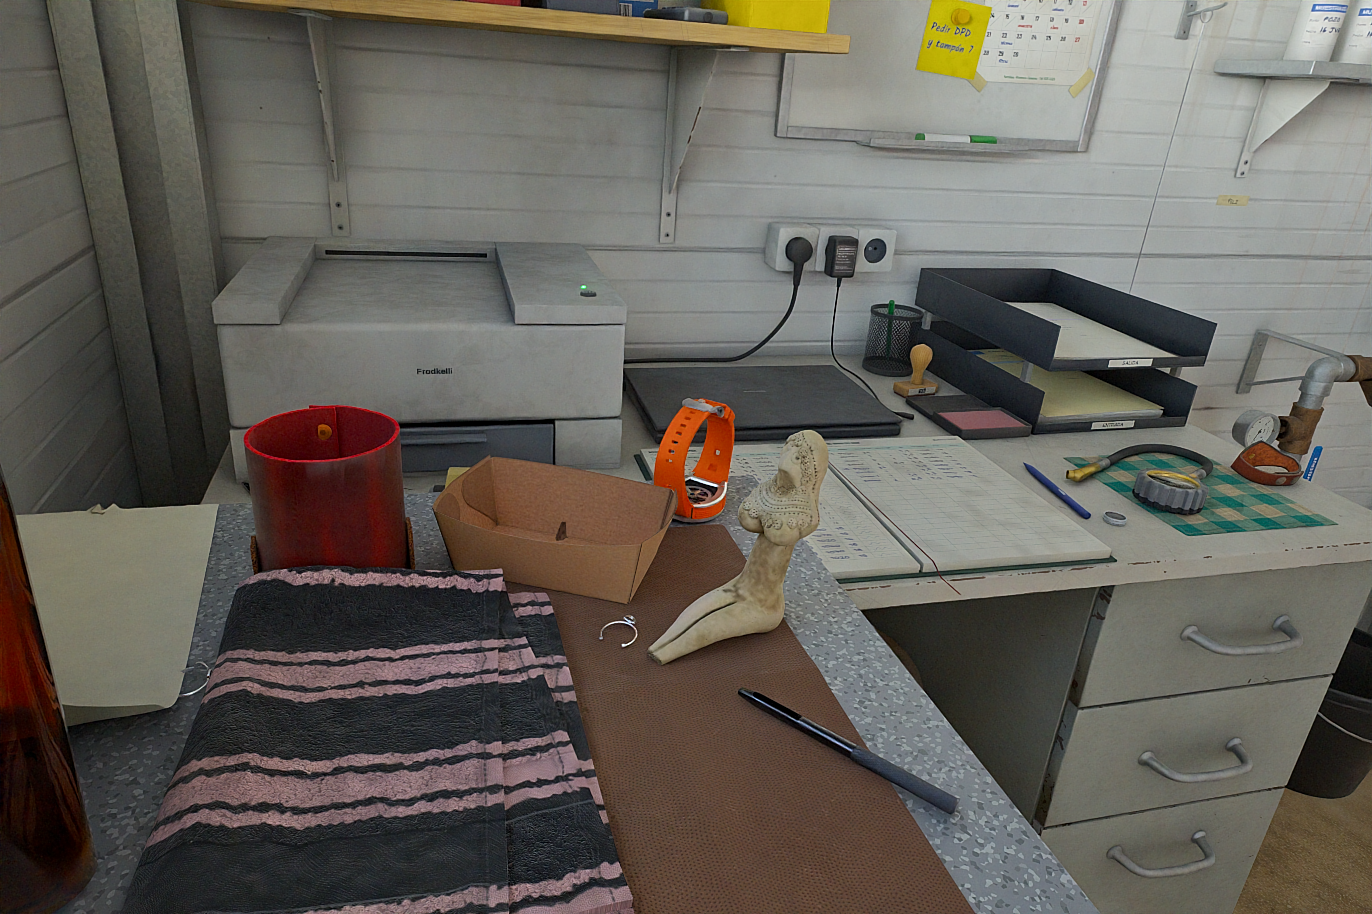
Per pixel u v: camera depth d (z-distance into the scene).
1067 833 1.084
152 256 1.171
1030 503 0.977
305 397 0.901
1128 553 0.913
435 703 0.386
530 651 0.429
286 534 0.424
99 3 1.054
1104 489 1.057
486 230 1.273
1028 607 1.071
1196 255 1.623
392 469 0.440
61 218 1.012
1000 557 0.860
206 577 0.493
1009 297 1.519
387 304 0.960
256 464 0.416
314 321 0.883
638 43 1.228
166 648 0.434
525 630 0.452
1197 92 1.486
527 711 0.390
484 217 1.265
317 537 0.424
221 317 0.852
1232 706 1.070
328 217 1.212
